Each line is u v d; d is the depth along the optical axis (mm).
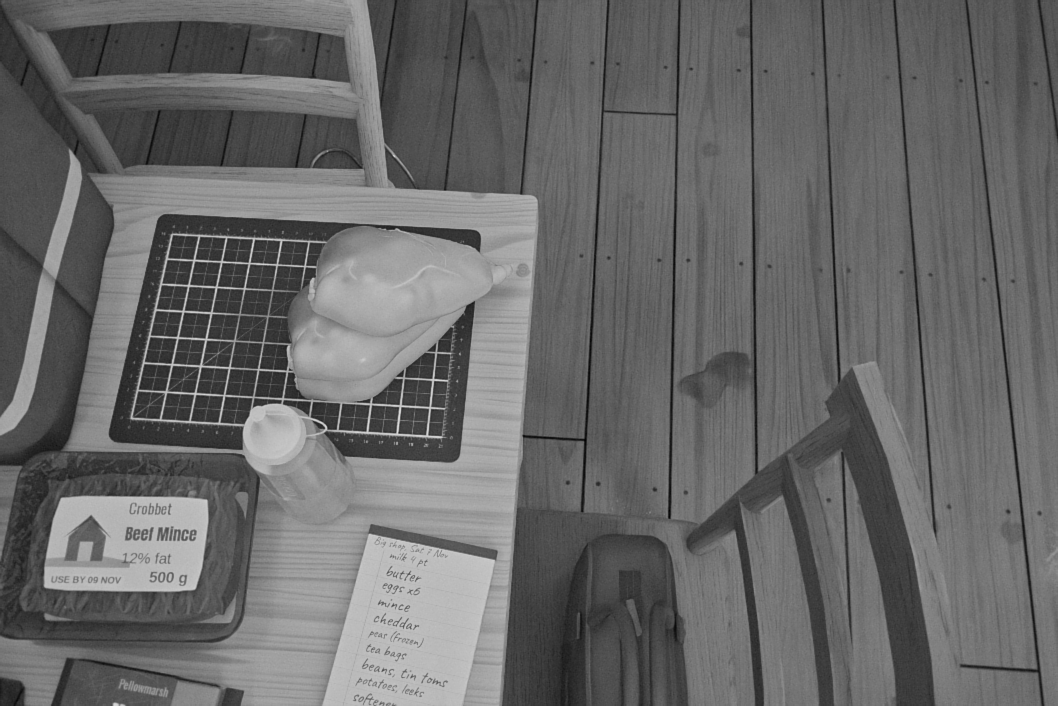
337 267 796
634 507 1616
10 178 772
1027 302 1733
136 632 777
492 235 951
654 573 925
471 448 875
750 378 1692
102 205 931
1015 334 1712
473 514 854
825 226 1794
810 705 1503
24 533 818
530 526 1153
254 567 841
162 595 792
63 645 821
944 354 1701
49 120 1905
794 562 1580
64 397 866
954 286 1747
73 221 872
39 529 811
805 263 1768
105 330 922
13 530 808
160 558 797
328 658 814
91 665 783
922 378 1687
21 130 782
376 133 1217
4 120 759
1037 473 1624
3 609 790
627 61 1930
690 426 1664
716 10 1970
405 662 805
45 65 1142
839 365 1698
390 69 1933
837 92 1896
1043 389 1676
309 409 888
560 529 1151
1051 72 1903
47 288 835
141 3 1089
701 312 1738
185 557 796
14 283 787
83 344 902
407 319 809
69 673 797
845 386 779
